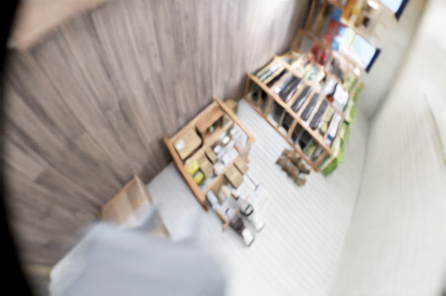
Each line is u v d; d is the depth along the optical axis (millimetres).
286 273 1561
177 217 1755
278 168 2278
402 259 664
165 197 1851
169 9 1003
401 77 1900
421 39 1337
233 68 2154
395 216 975
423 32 1292
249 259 1622
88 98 798
